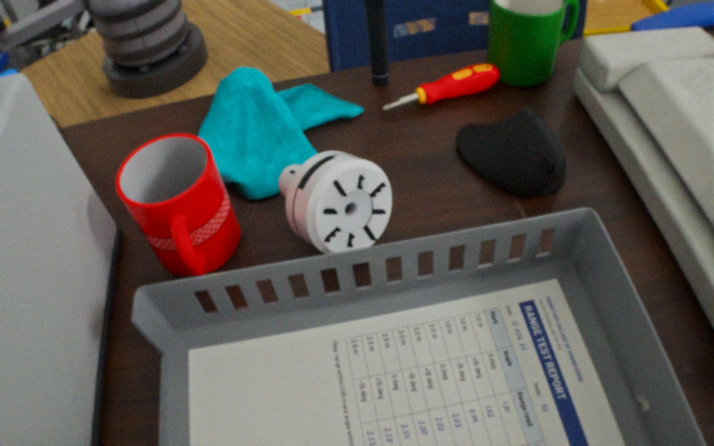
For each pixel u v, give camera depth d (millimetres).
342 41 854
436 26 888
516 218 476
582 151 520
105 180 553
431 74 613
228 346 416
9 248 307
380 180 433
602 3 1887
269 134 555
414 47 910
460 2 861
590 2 1894
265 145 552
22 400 290
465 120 560
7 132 321
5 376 279
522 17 516
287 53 1007
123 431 382
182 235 394
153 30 891
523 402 369
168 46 929
